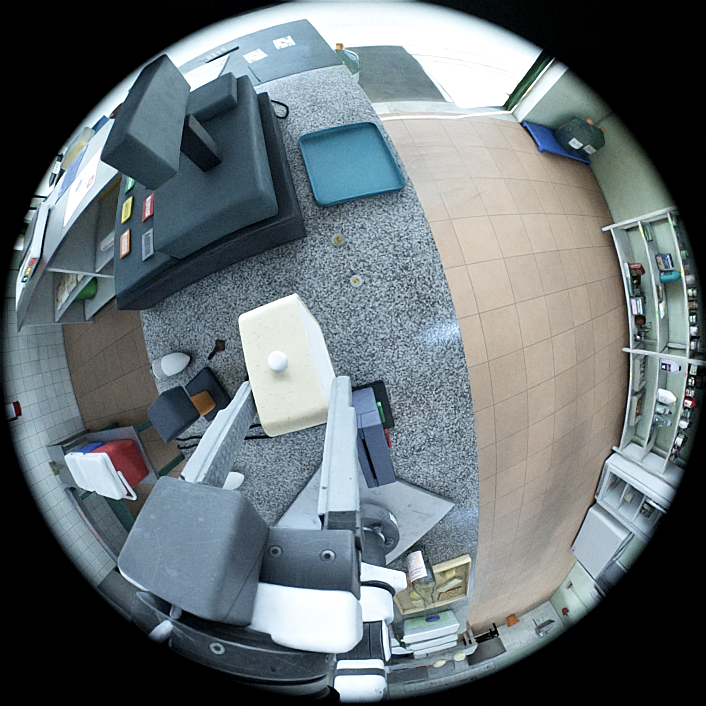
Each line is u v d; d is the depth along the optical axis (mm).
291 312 154
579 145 875
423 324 409
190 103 173
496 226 1249
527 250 1260
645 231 695
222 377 422
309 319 193
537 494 1469
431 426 429
